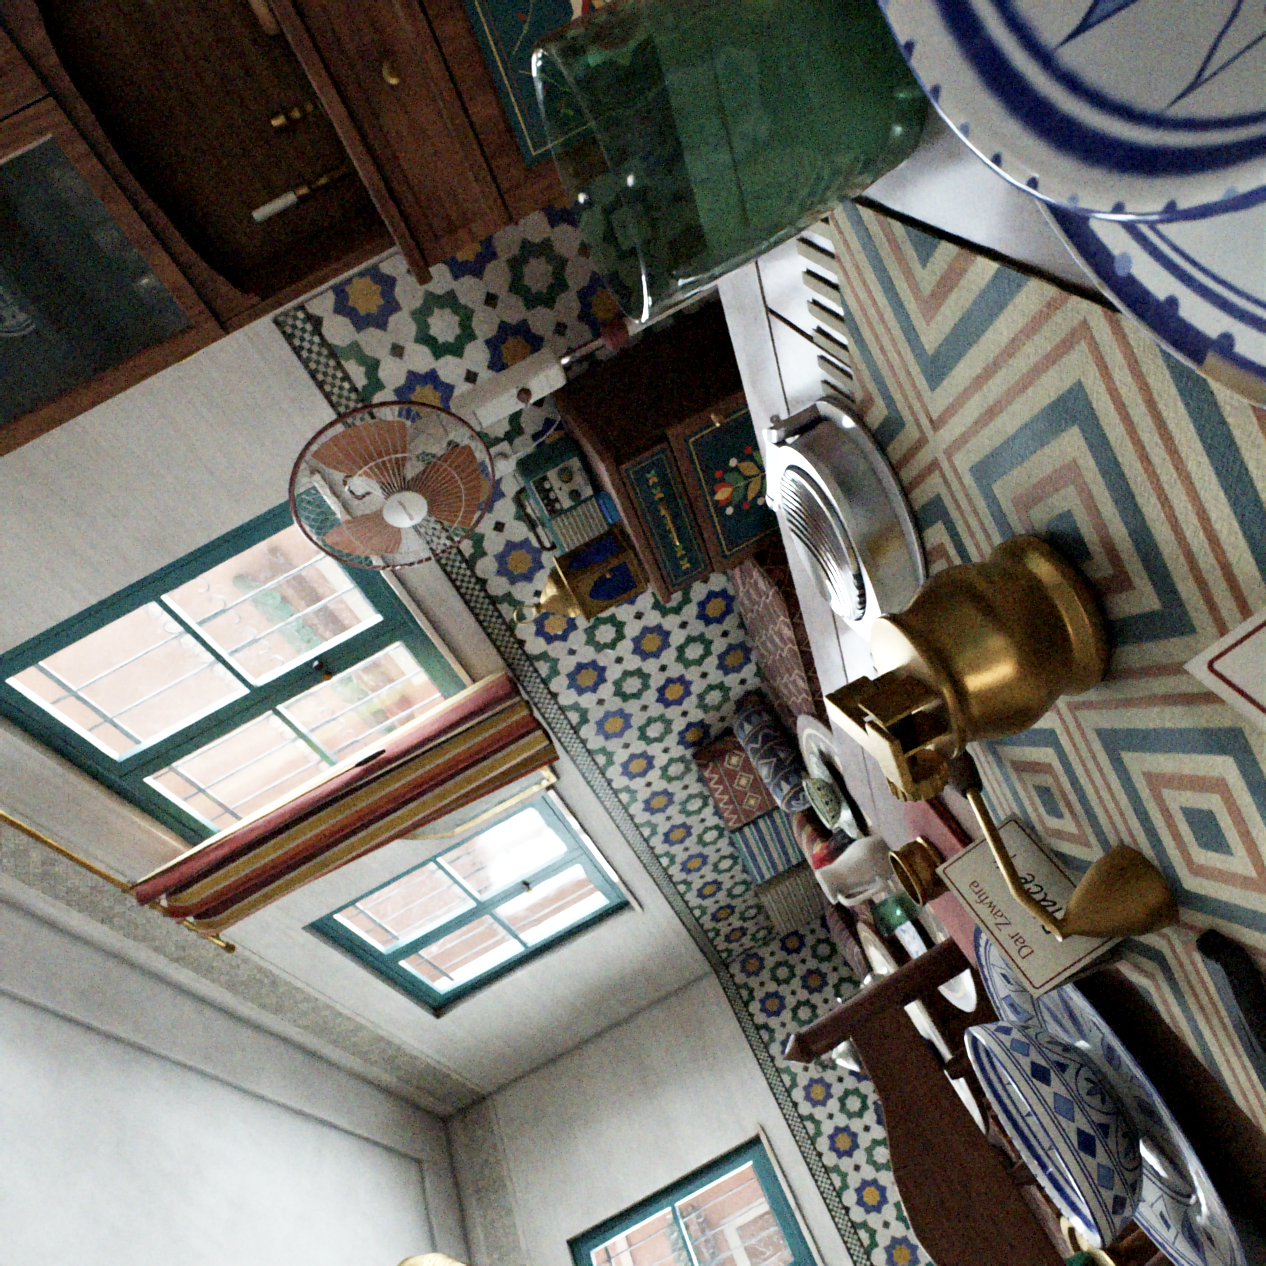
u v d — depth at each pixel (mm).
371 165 1352
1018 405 258
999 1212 682
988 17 123
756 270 402
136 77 1504
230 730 2539
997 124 121
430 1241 3901
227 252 1719
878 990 806
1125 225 165
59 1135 2377
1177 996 363
